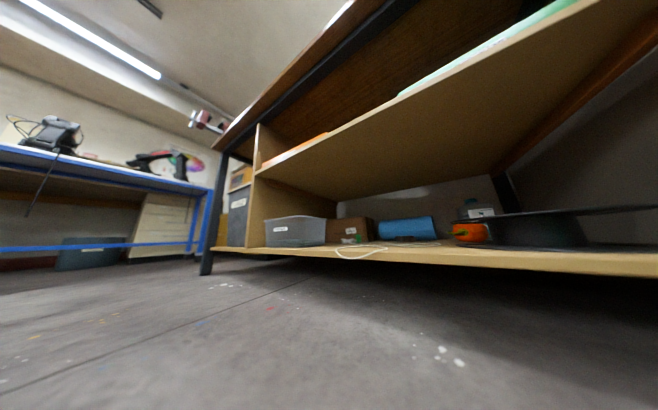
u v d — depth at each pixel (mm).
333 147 370
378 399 125
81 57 1042
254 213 487
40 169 748
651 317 224
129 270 784
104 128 1333
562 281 391
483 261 160
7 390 144
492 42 202
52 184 895
